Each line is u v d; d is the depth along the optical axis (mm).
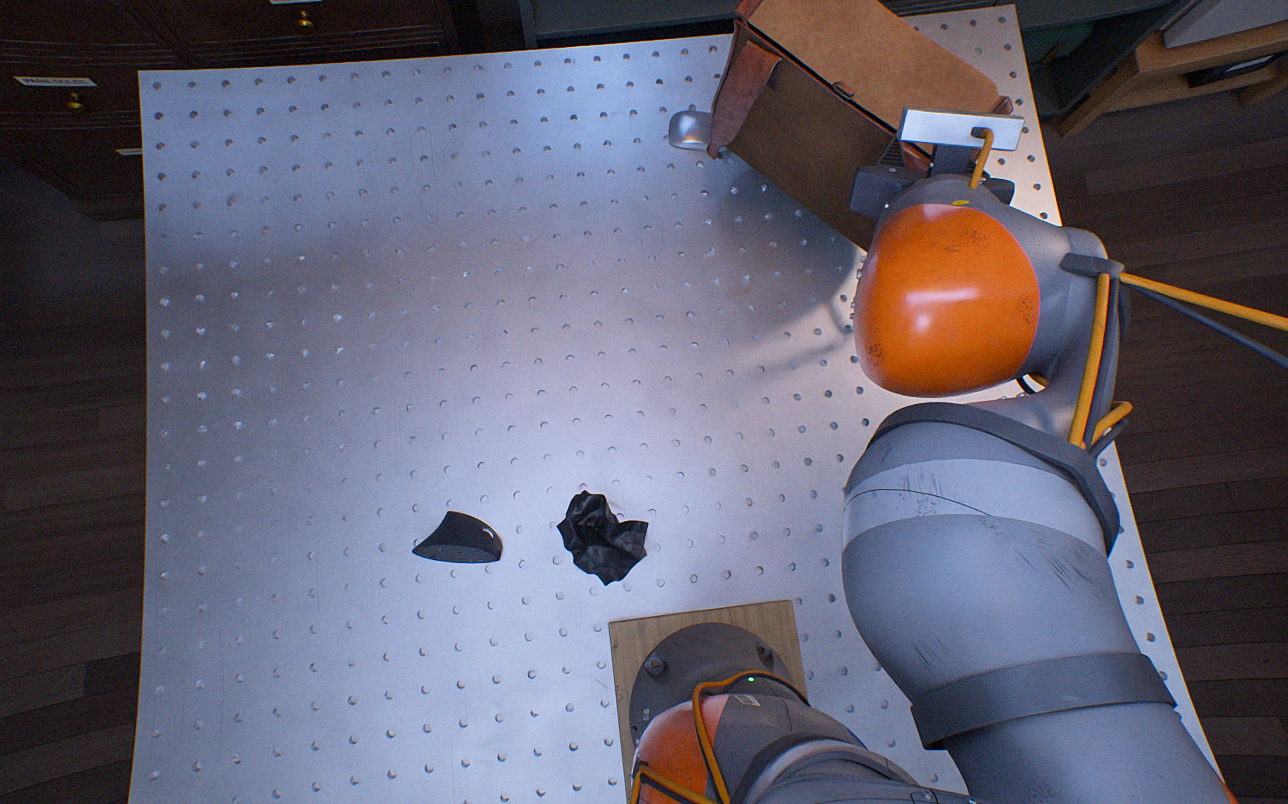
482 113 1274
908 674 403
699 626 1094
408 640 1105
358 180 1241
